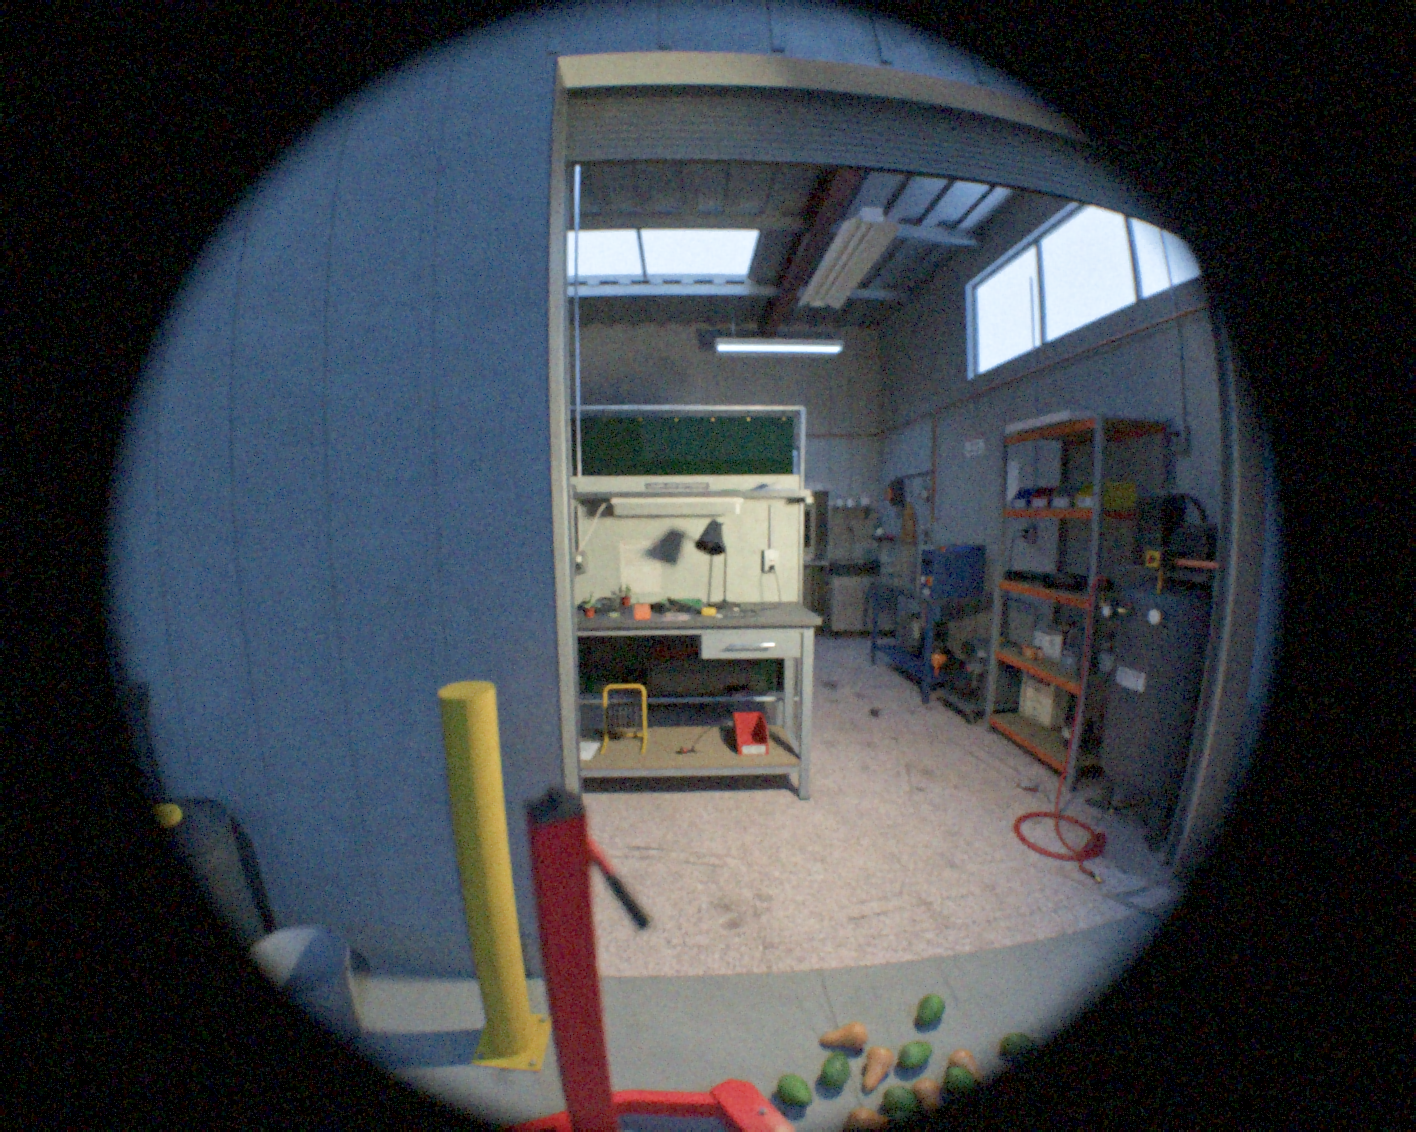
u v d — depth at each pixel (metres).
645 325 5.862
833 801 2.400
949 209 3.412
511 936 1.110
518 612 1.294
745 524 2.724
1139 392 2.363
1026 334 3.382
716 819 2.271
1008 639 3.371
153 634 1.275
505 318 1.216
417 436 1.241
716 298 5.084
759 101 1.316
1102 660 2.427
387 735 1.321
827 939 1.554
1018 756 2.757
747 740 2.633
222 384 1.202
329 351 1.210
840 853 2.003
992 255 3.560
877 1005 1.285
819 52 1.154
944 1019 1.209
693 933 1.597
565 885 0.606
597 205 3.470
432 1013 1.232
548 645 1.305
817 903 1.723
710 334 5.891
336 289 1.193
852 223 2.718
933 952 1.460
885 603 5.596
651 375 5.926
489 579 1.283
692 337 5.890
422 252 1.185
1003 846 1.968
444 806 1.346
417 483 1.253
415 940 1.386
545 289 1.211
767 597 2.769
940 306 4.430
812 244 3.534
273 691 1.301
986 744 2.937
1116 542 2.587
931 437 4.709
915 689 3.962
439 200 1.177
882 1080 1.044
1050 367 3.054
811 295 3.751
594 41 1.137
